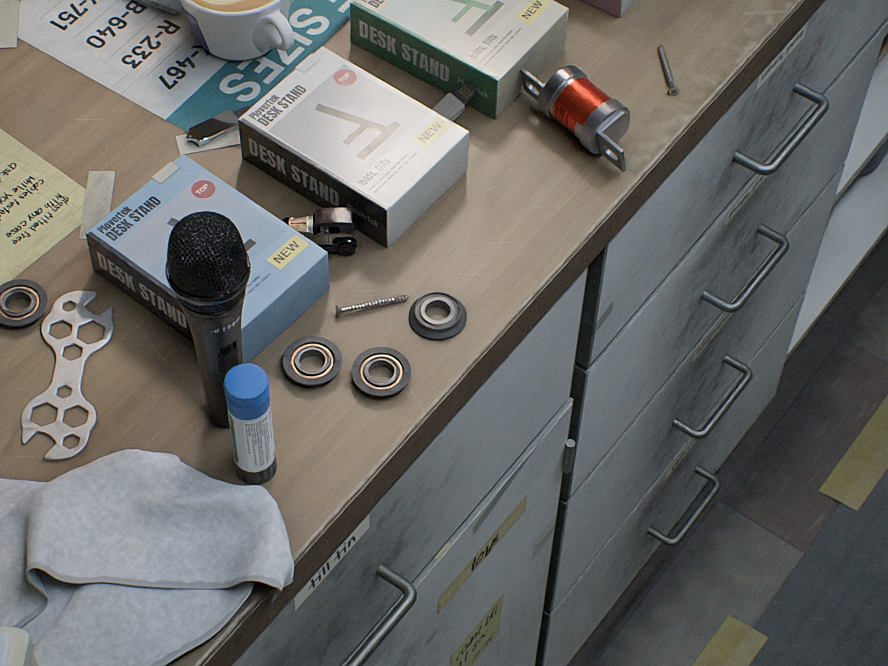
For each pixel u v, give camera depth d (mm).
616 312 1382
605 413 1512
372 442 1118
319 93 1236
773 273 1784
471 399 1197
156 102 1281
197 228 984
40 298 1168
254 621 1059
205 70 1301
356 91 1238
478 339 1166
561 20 1291
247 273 1005
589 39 1330
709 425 1745
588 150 1265
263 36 1274
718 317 1687
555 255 1209
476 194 1239
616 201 1239
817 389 2270
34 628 1035
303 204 1230
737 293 1705
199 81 1295
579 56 1319
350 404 1134
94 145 1257
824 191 1787
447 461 1222
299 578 1086
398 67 1307
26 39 1315
